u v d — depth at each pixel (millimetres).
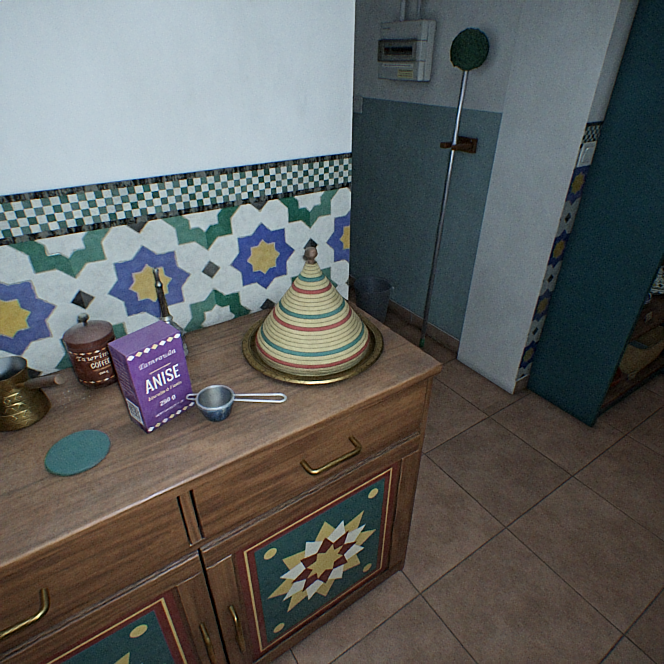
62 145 744
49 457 697
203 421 774
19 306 811
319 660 1213
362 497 1006
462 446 1878
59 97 714
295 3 848
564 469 1775
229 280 1028
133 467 688
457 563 1445
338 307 900
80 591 660
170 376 742
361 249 2943
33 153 727
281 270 1096
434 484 1711
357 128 2623
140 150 811
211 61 812
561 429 1964
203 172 887
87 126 751
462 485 1707
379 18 2239
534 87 1647
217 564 809
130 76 754
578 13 1459
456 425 1984
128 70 749
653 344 2088
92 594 676
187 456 707
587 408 1960
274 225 1030
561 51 1535
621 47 1459
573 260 1819
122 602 715
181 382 766
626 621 1298
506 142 1804
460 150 2039
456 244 2246
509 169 1828
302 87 927
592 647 1241
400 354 949
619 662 1210
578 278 1824
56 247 802
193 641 886
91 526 606
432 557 1462
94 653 741
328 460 864
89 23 695
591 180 1672
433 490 1687
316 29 891
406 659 1215
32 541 583
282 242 1062
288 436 750
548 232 1766
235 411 796
